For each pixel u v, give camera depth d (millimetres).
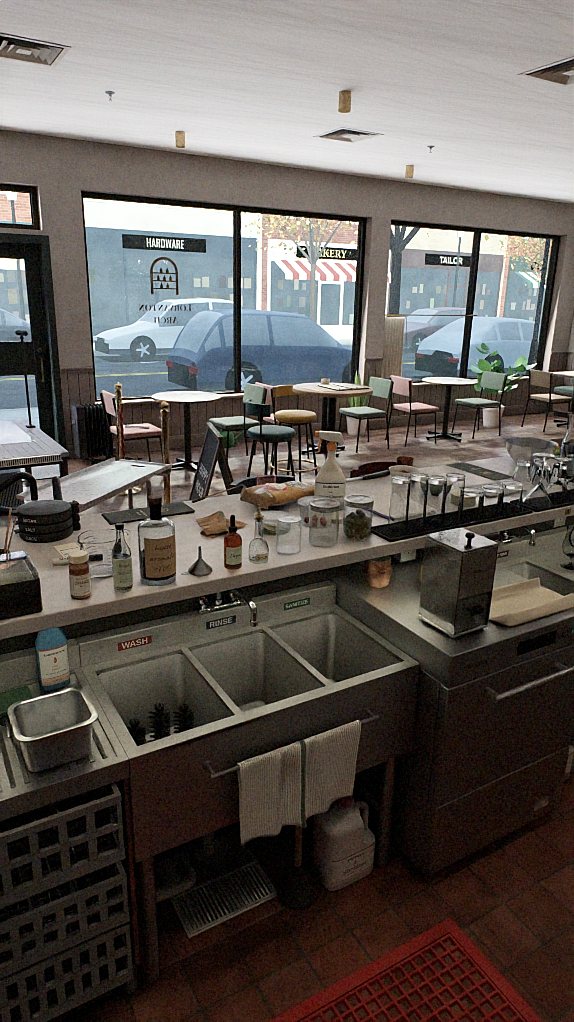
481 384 9082
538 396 9407
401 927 1962
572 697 2186
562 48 3820
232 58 4111
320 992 1771
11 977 1475
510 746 2080
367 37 3725
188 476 6667
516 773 2141
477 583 1881
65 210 6569
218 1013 1718
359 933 1940
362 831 2053
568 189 8714
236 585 1741
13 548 1873
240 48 3939
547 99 4804
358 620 2171
